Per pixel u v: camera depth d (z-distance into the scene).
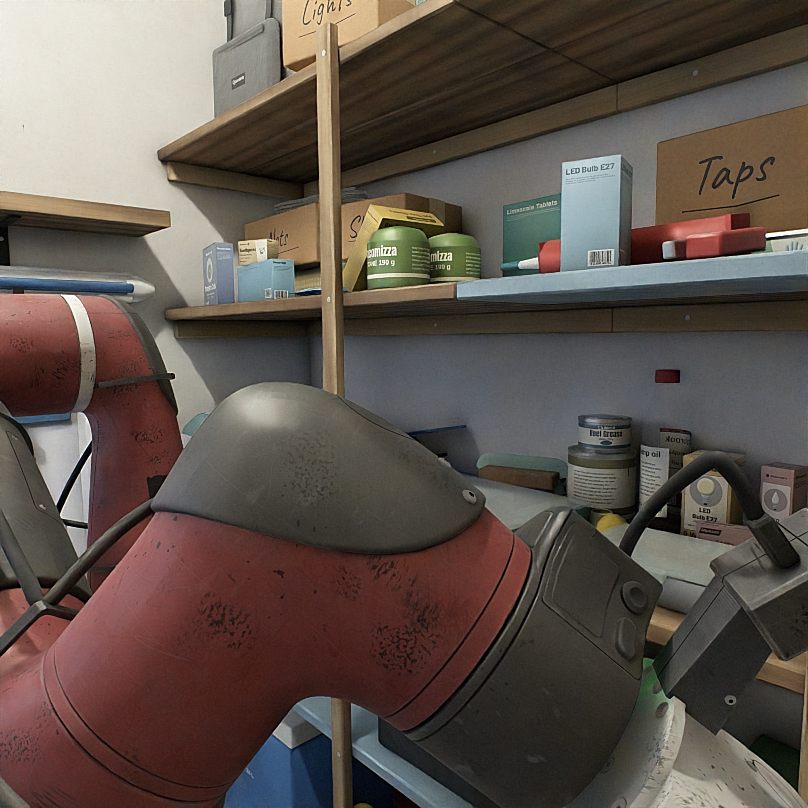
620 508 0.955
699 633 0.230
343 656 0.210
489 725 0.206
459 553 0.215
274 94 1.033
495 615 0.210
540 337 1.152
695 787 0.208
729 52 0.864
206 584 0.207
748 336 0.895
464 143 1.219
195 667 0.204
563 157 1.090
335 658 0.211
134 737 0.202
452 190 1.280
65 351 0.520
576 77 0.963
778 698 0.902
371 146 1.305
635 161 0.997
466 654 0.206
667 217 0.854
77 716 0.204
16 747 0.210
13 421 0.397
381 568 0.208
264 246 1.211
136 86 1.350
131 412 0.557
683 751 0.221
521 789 0.211
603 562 0.246
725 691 0.222
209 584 0.207
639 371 1.019
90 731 0.203
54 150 1.255
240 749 0.220
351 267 1.001
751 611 0.209
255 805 1.314
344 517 0.207
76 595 0.305
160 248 1.408
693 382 0.957
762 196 0.760
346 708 0.996
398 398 1.447
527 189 1.148
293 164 1.435
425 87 0.997
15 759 0.209
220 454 0.216
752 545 0.239
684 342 0.962
